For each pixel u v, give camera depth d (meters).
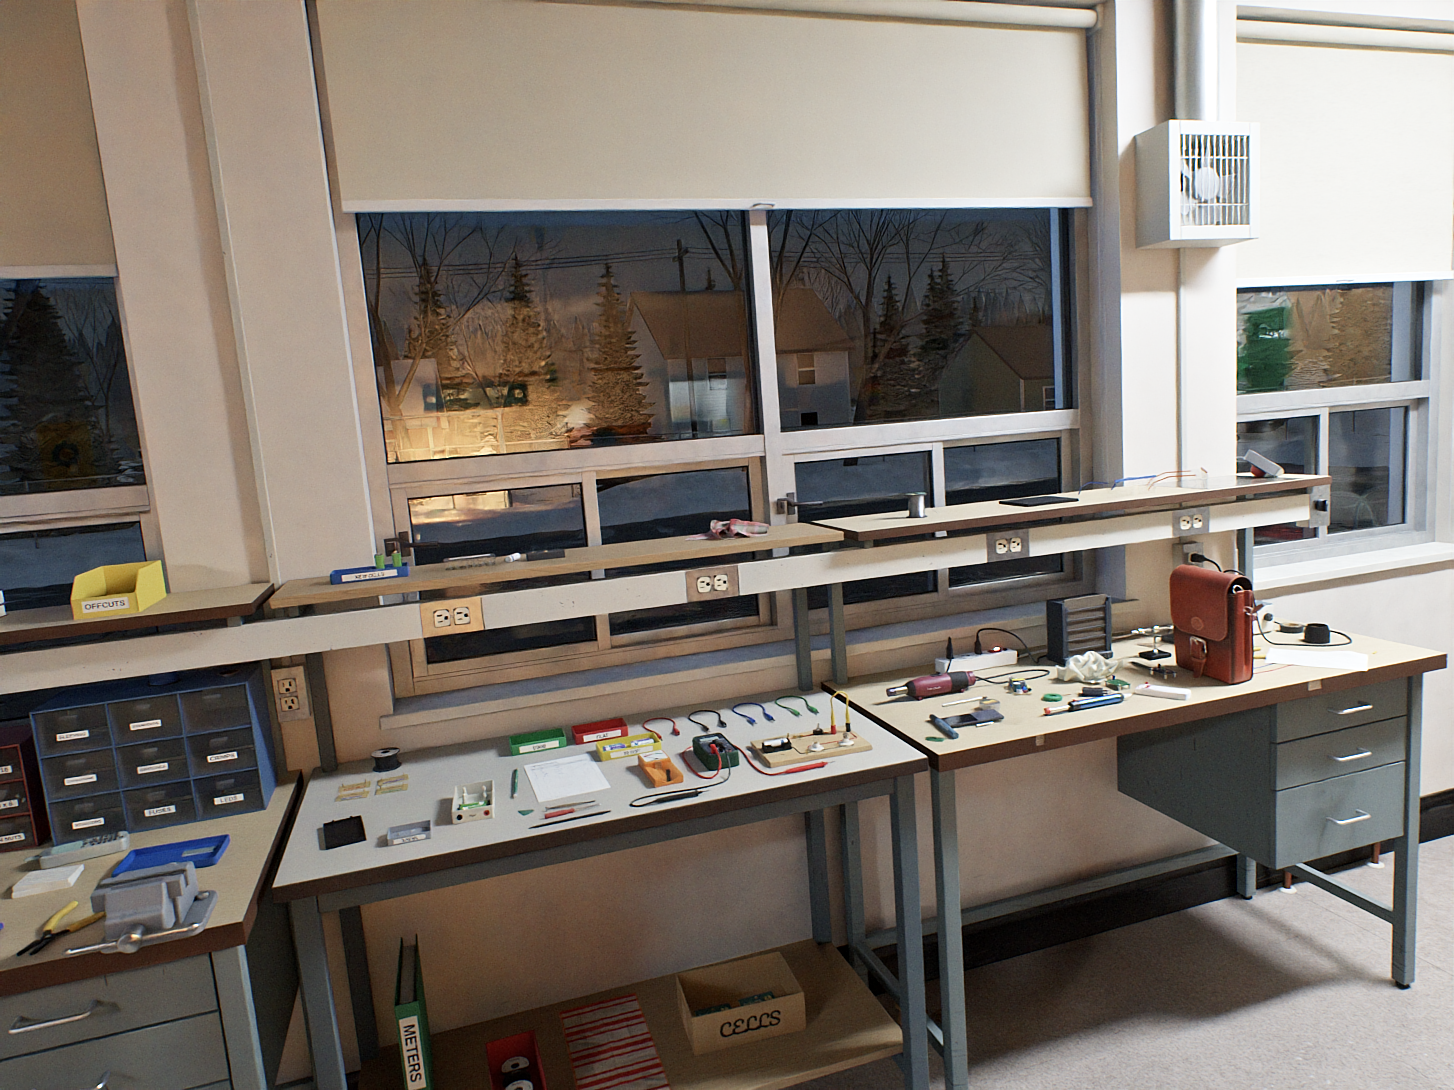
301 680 2.024
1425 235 3.036
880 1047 2.052
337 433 2.033
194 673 1.929
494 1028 2.218
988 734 1.978
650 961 2.393
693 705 2.332
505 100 2.144
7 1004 1.384
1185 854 2.844
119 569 1.894
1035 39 2.540
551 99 2.174
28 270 1.897
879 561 2.190
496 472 2.270
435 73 2.094
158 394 1.922
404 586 1.868
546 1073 2.049
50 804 1.752
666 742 2.077
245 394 1.958
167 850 1.691
